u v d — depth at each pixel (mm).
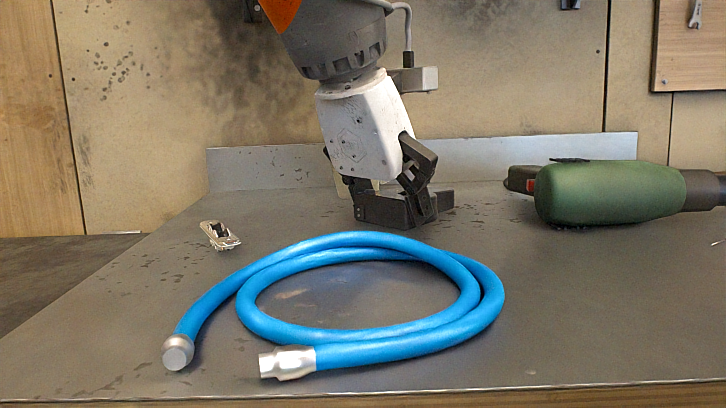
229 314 385
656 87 811
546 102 835
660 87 811
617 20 804
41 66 834
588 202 533
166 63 831
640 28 806
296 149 842
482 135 848
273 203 752
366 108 522
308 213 684
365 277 447
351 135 555
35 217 888
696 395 277
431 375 293
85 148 862
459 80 830
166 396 283
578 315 358
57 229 892
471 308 354
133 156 863
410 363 306
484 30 813
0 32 823
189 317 344
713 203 553
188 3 811
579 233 545
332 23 477
